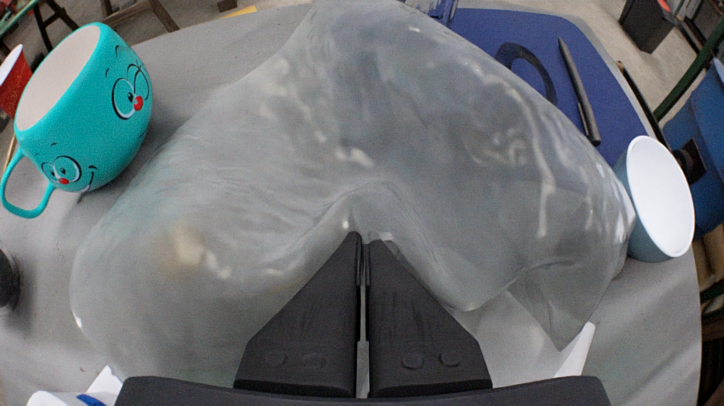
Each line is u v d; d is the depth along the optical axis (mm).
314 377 58
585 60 289
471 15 302
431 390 57
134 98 185
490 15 305
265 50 279
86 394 128
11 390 128
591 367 175
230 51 280
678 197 175
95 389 155
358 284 95
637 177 209
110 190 224
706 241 699
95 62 144
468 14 303
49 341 167
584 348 163
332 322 75
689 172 390
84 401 112
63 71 179
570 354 163
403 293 87
